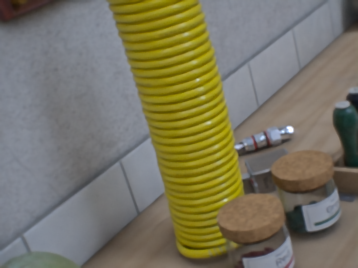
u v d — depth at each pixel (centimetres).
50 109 59.7
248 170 68.4
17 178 57.0
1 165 55.5
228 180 56.6
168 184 57.1
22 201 57.6
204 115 52.8
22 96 57.0
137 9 48.5
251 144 76.1
